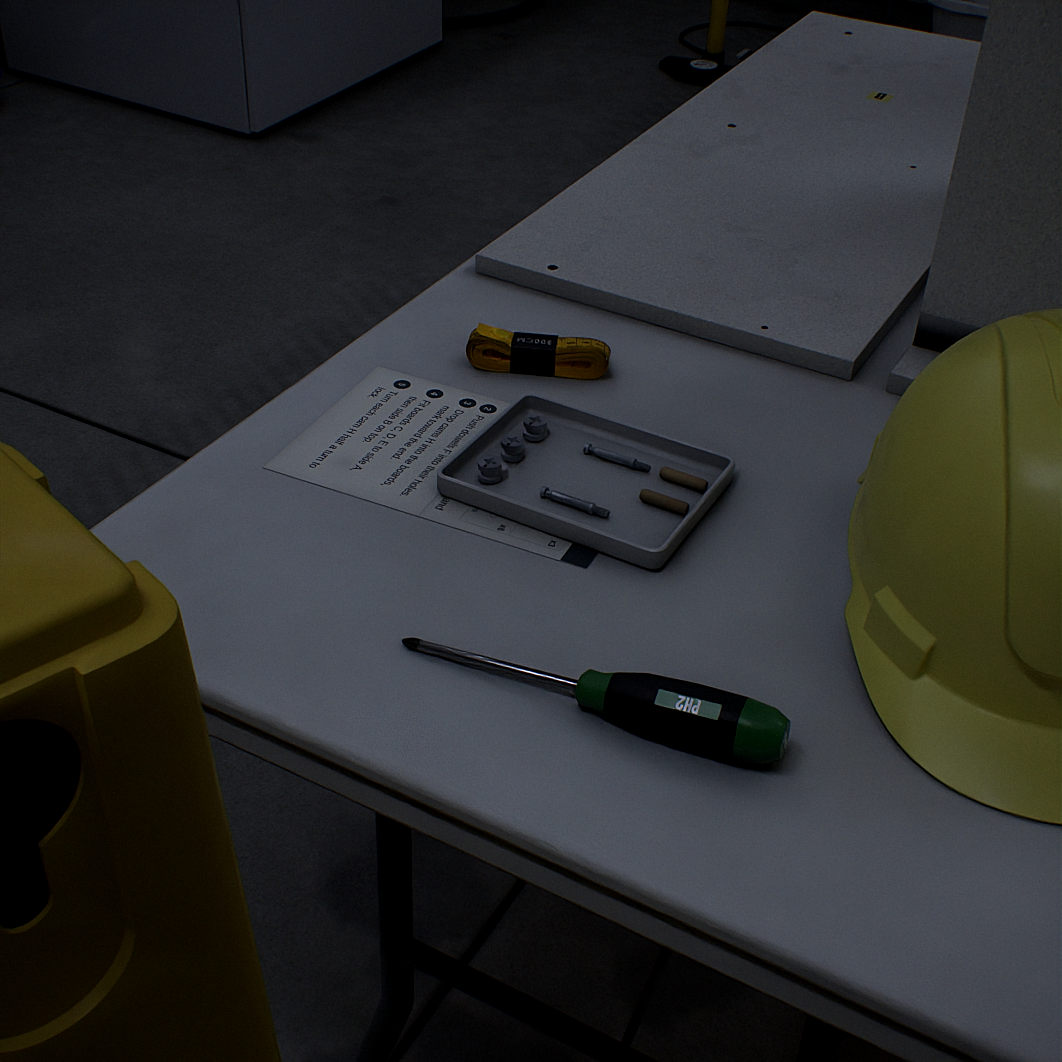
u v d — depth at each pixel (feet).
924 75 4.794
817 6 12.241
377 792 2.344
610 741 2.349
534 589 2.654
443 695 2.420
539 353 3.230
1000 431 2.264
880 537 2.446
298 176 9.065
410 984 3.144
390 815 2.360
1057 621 2.179
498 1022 4.271
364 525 2.791
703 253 3.678
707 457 2.957
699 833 2.201
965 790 2.281
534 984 4.379
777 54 4.912
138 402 6.897
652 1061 2.866
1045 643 2.202
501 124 9.889
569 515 2.822
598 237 3.730
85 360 7.186
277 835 4.803
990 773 2.287
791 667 2.510
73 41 9.785
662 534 2.784
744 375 3.302
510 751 2.323
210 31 9.172
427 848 4.782
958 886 2.141
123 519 2.777
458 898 4.624
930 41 5.072
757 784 2.286
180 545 2.719
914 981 2.005
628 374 3.286
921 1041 2.012
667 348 3.388
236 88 9.306
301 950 4.446
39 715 1.064
